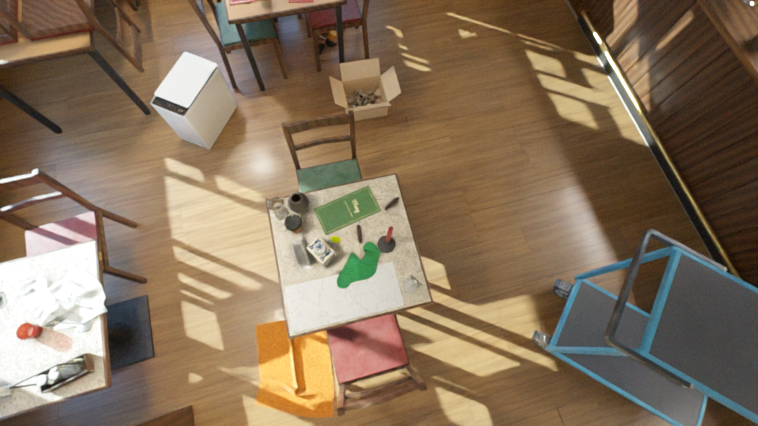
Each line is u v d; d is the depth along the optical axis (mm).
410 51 3202
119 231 2636
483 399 2357
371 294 1814
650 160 2930
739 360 1499
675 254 1632
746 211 2360
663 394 2166
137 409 2287
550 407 2353
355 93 3040
